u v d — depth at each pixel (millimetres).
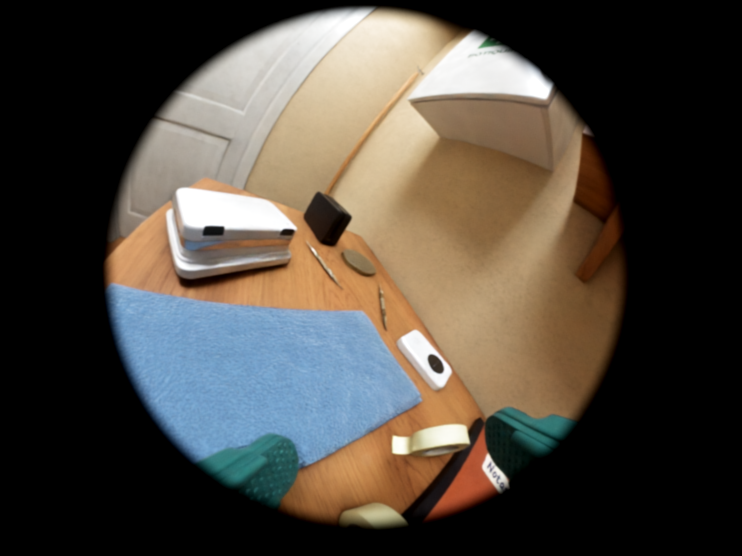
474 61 178
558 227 192
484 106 196
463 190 359
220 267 146
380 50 489
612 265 108
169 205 160
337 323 208
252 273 196
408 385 181
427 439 103
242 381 94
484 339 263
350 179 809
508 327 236
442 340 325
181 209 105
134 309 60
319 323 191
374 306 303
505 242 271
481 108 206
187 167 572
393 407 145
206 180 279
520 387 185
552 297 188
